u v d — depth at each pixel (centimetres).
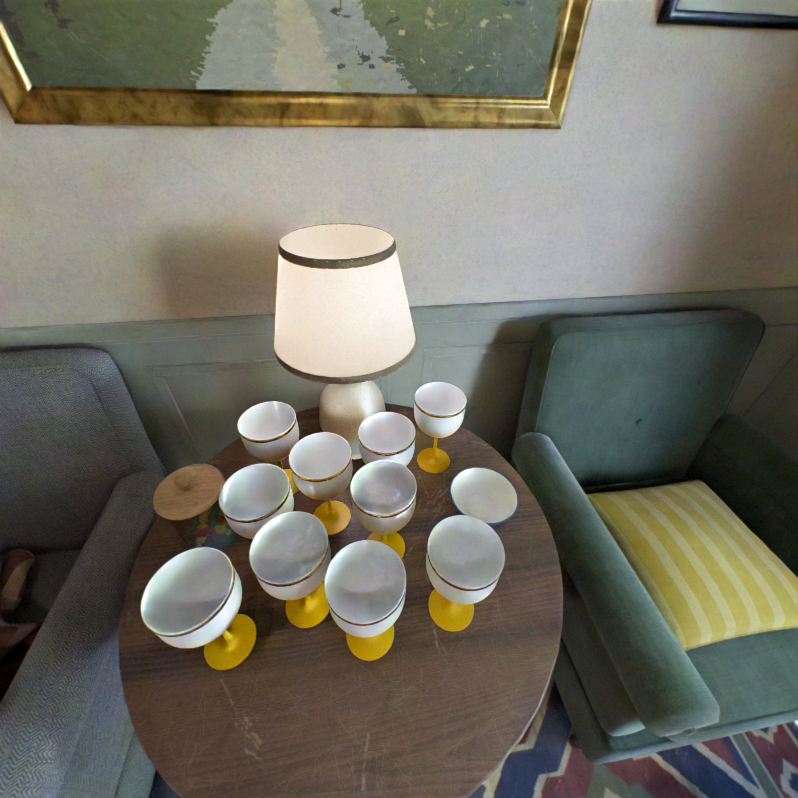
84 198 73.7
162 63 62.1
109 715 73.1
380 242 68.3
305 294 57.0
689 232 97.8
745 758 103.6
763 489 103.1
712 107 80.0
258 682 55.2
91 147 68.9
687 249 100.9
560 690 98.1
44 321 87.6
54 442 85.7
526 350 114.8
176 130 69.2
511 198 85.7
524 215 88.6
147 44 60.4
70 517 96.6
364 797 46.5
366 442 73.9
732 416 114.5
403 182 80.3
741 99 79.9
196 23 59.7
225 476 83.8
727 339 101.2
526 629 61.3
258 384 108.0
